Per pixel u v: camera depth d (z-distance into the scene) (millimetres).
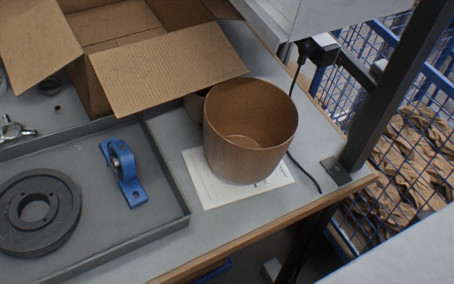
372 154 1575
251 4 671
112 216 838
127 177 856
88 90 927
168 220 847
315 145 1036
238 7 685
